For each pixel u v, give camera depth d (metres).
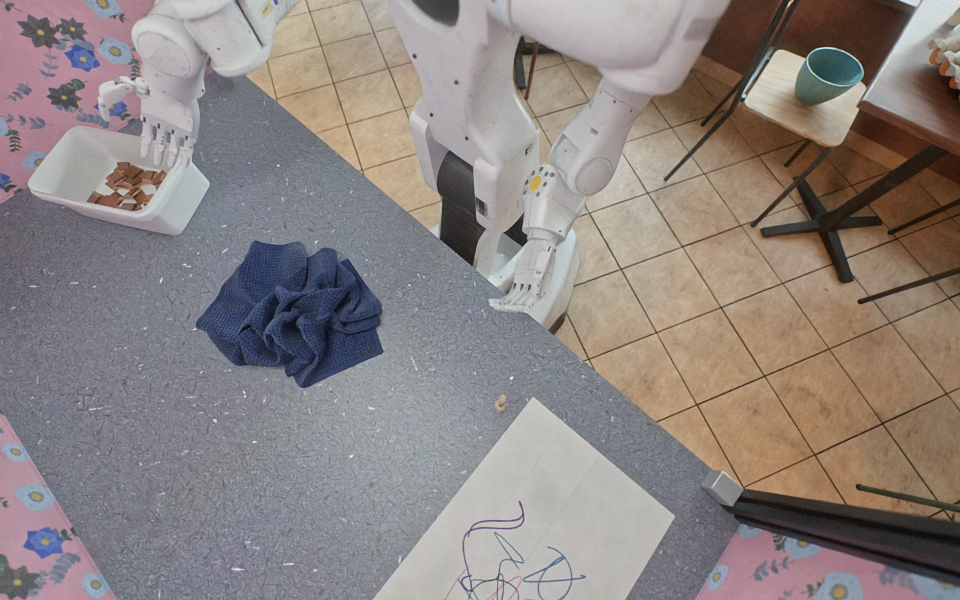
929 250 1.709
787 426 1.451
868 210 1.783
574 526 0.640
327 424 0.700
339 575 0.618
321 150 0.920
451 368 0.734
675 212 1.784
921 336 1.571
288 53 2.163
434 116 0.620
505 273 1.147
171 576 0.619
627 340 1.571
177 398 0.717
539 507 0.651
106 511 0.652
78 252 0.826
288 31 2.226
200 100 0.978
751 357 1.544
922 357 1.541
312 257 0.797
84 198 0.860
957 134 0.994
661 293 1.643
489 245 0.929
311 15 2.277
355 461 0.677
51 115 0.840
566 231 0.687
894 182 1.408
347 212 0.858
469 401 0.713
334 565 0.623
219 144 0.928
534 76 2.092
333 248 0.827
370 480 0.667
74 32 0.786
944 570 0.351
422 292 0.790
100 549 0.632
